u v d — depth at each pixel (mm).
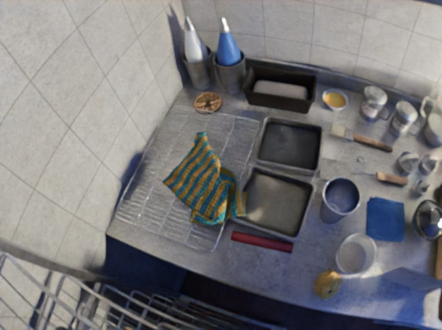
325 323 1219
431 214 491
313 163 698
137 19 612
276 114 818
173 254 660
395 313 479
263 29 766
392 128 710
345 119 772
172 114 884
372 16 559
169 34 769
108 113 625
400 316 471
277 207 652
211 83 903
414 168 637
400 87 713
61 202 538
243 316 1325
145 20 643
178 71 885
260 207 660
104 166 659
